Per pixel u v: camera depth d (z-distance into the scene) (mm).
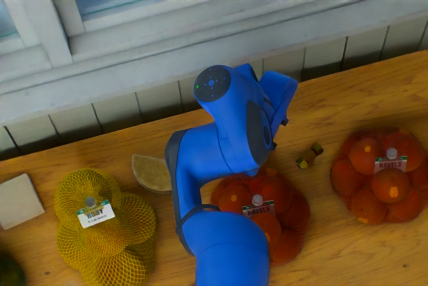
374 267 1984
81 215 1776
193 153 1617
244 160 1600
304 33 1997
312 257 1997
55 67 1977
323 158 2076
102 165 2092
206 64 1981
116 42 1957
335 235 2012
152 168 2053
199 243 1459
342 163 1997
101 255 1878
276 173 1996
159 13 1974
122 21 1964
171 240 2024
